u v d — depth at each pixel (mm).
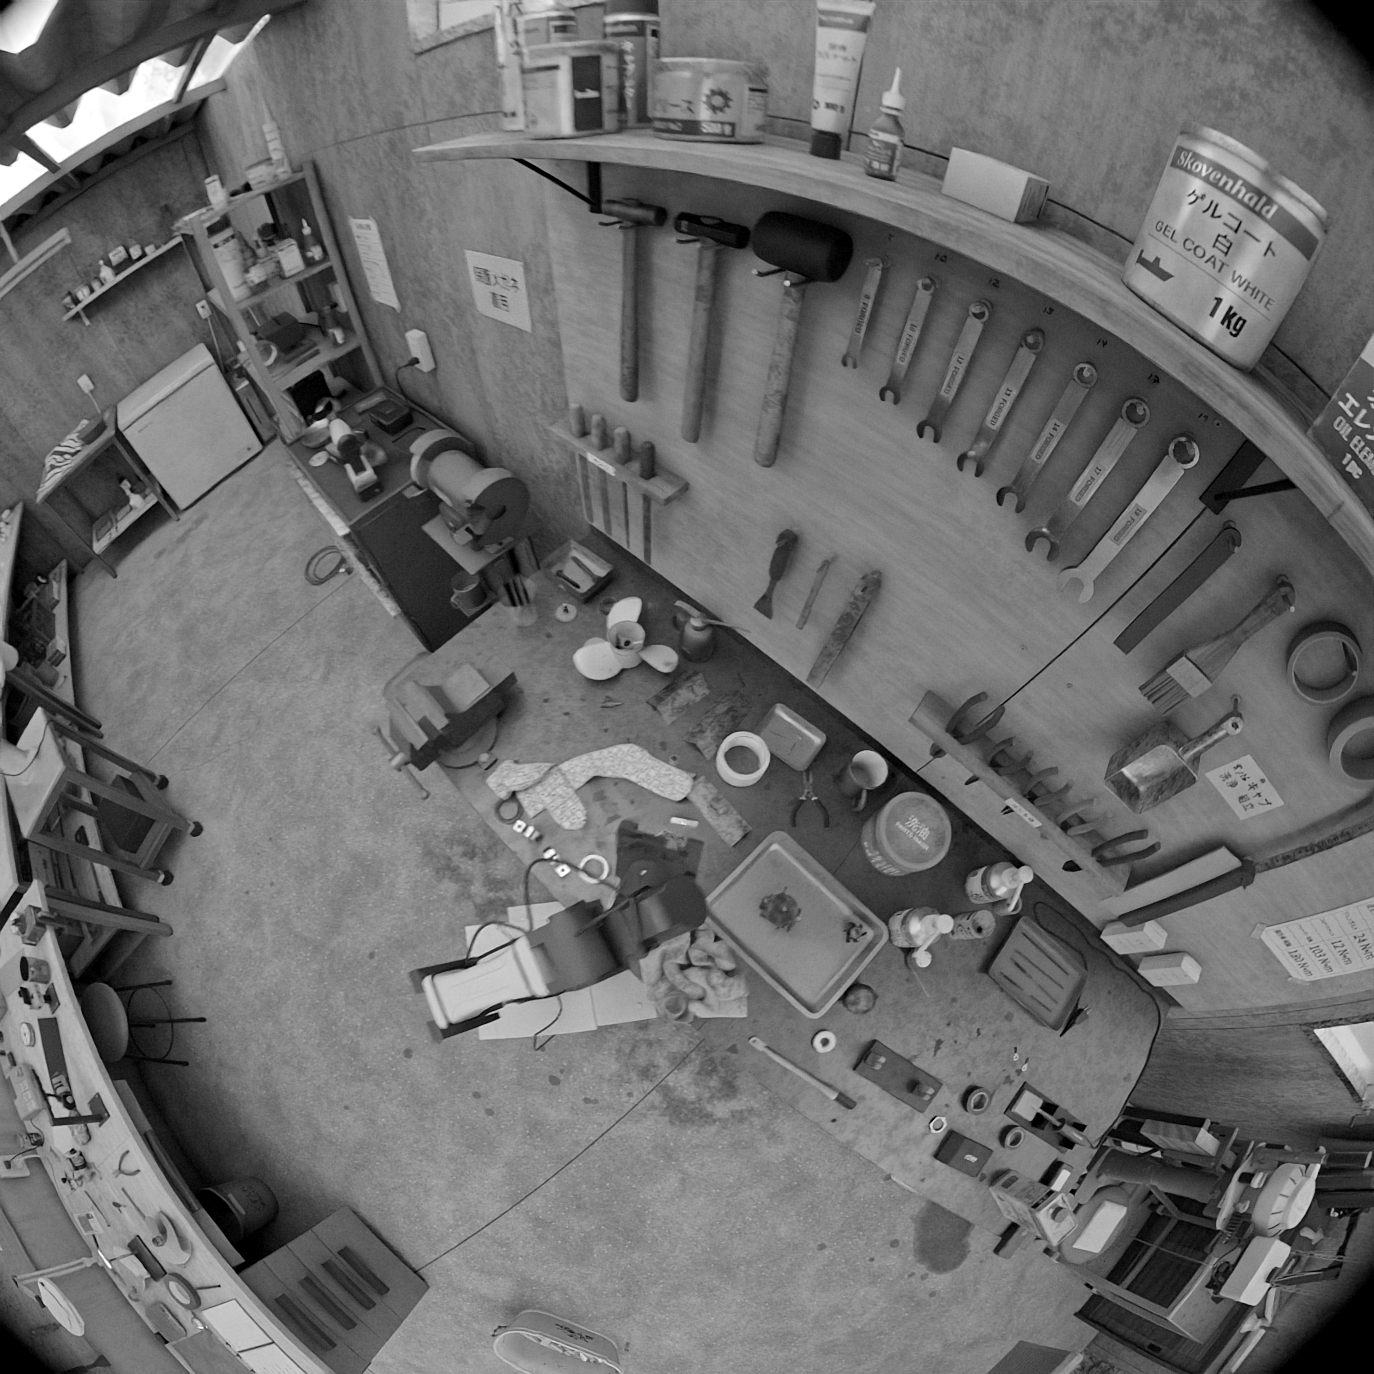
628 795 1010
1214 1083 707
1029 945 843
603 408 893
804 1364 758
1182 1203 743
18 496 1733
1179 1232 626
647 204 495
